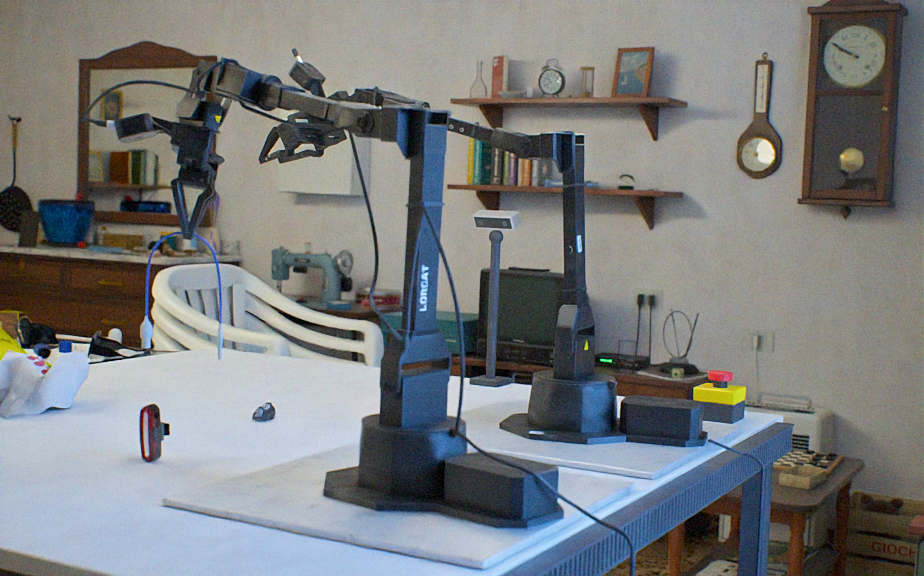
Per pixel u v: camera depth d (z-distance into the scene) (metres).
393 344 1.422
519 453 1.689
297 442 1.753
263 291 3.936
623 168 4.805
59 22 6.222
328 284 5.171
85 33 6.139
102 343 3.243
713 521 4.682
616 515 1.426
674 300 4.729
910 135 4.290
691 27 4.649
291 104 1.525
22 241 5.754
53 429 1.783
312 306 5.065
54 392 1.924
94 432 1.772
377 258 1.453
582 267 1.857
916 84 4.273
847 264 4.412
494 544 1.246
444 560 1.210
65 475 1.511
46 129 6.299
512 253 5.054
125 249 5.829
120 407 1.974
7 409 1.857
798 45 4.460
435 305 1.454
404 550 1.232
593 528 1.367
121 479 1.500
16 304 5.737
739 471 1.792
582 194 1.855
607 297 4.861
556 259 4.960
